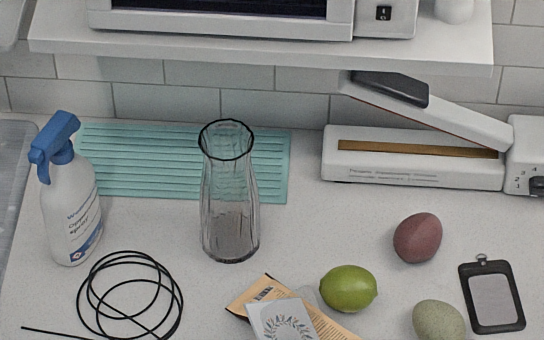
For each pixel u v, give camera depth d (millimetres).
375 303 1708
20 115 1910
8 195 1816
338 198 1814
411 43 1438
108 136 1877
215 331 1682
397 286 1724
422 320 1634
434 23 1457
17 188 1821
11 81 1861
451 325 1620
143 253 1751
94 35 1447
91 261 1750
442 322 1621
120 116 1900
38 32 1450
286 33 1419
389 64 1432
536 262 1747
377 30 1421
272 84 1824
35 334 1680
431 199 1812
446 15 1447
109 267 1744
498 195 1816
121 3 1448
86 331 1683
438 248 1761
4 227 1781
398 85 1700
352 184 1829
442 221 1789
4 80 1860
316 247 1763
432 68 1431
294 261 1749
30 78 1853
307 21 1404
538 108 1818
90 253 1754
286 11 1439
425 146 1803
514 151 1755
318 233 1777
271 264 1746
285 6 1444
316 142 1876
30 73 1845
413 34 1423
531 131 1776
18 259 1752
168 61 1805
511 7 1679
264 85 1827
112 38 1444
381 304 1707
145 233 1778
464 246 1763
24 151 1863
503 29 1709
